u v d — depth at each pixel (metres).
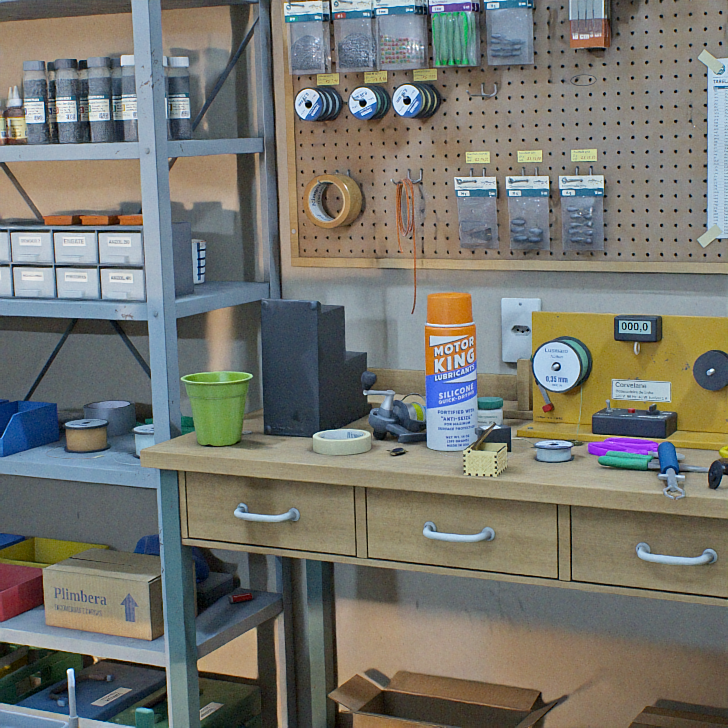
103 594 2.888
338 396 2.669
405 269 2.907
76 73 3.183
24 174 3.282
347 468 2.380
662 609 2.775
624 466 2.297
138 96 2.632
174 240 2.799
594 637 2.844
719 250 2.610
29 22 3.217
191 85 3.061
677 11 2.583
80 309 2.761
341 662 3.102
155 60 2.620
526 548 2.296
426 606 2.995
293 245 2.980
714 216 2.604
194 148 2.744
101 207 3.204
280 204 3.009
